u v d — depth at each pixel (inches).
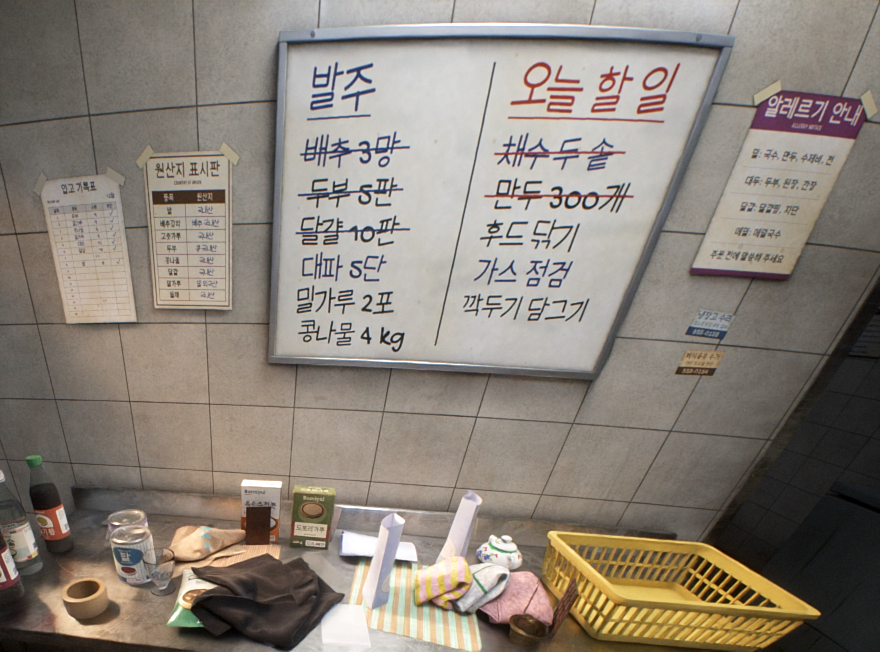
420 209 31.36
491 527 44.77
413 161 29.77
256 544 44.15
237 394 42.54
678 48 23.76
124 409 45.45
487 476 43.10
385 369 38.87
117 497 50.61
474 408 39.50
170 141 31.58
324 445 44.16
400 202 31.32
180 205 33.95
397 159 29.86
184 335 40.04
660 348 33.96
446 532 46.04
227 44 27.80
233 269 36.15
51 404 46.47
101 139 32.11
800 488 96.32
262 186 32.41
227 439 45.56
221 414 44.04
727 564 33.27
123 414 45.81
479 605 33.58
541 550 44.42
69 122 31.73
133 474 50.07
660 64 24.39
